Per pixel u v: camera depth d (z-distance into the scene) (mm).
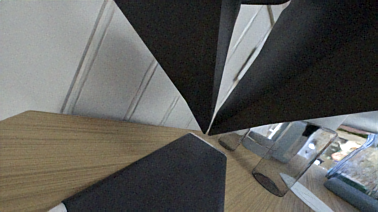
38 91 101
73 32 96
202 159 102
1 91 90
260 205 92
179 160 86
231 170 127
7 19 78
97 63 114
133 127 128
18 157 54
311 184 195
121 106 146
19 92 95
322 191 184
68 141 74
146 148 102
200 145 130
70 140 76
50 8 85
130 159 82
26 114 82
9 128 66
